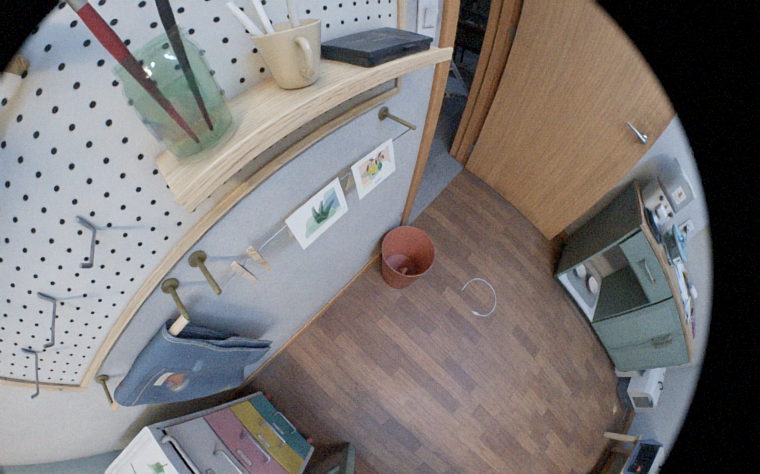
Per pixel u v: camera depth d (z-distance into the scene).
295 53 0.120
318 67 0.146
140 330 0.316
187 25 0.084
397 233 1.007
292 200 0.412
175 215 0.227
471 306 1.087
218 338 0.452
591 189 0.617
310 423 1.008
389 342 1.094
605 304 0.739
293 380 1.090
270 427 0.709
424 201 1.318
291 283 0.668
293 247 0.536
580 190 0.690
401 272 1.155
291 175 0.362
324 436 0.978
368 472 0.883
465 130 1.152
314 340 1.144
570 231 1.004
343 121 0.304
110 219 0.160
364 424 0.977
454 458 0.836
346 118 0.303
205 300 0.418
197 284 0.371
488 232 1.201
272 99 0.160
